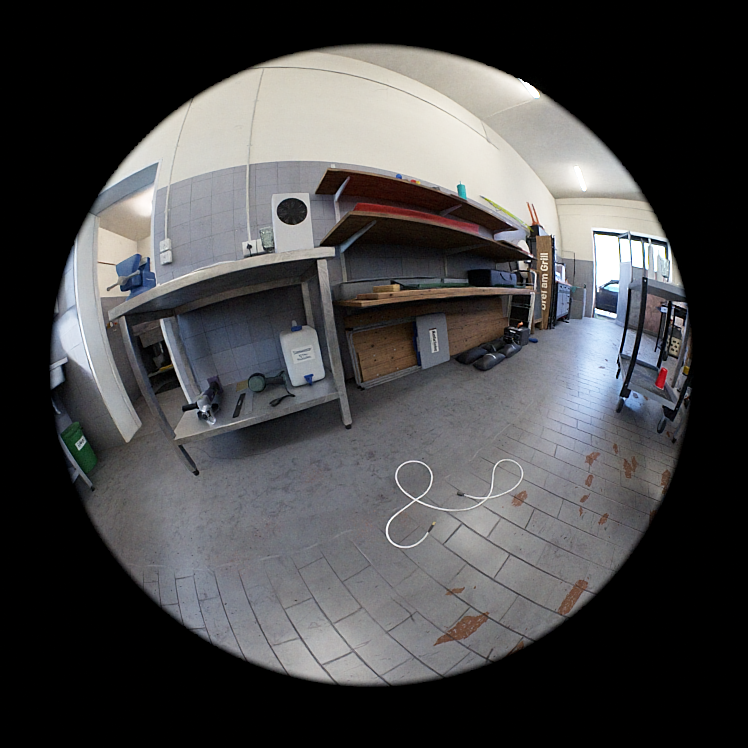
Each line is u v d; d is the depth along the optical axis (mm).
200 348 984
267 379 943
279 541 445
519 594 187
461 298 1919
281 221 593
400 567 370
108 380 654
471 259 1838
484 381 1285
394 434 930
